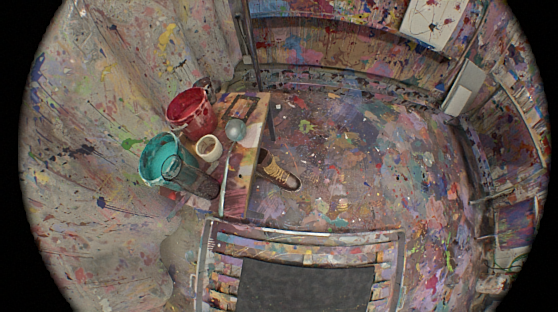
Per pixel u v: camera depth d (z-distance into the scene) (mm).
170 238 687
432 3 386
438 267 475
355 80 1231
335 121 1062
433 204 706
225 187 458
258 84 862
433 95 1190
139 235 389
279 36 1020
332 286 521
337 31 909
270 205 802
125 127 346
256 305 481
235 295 543
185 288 534
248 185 460
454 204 667
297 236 712
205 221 694
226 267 612
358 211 757
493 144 617
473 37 398
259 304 485
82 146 192
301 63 1240
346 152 940
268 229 678
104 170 269
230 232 726
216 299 520
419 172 832
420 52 821
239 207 427
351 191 817
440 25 491
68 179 115
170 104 463
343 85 1258
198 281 532
